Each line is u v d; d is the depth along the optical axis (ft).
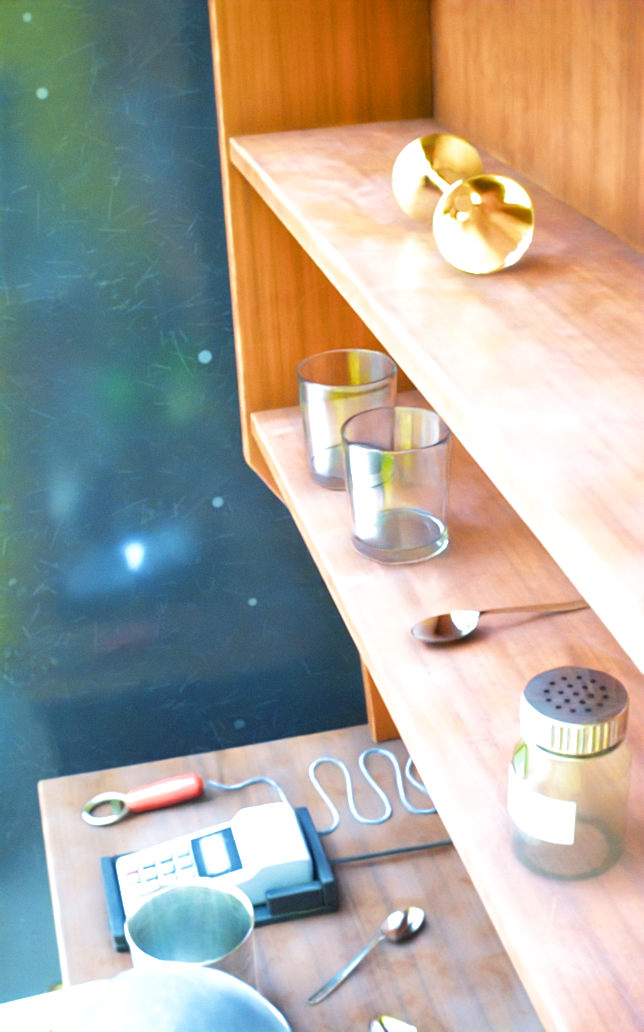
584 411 2.125
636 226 2.792
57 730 5.055
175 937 3.809
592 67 2.855
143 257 4.343
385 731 4.908
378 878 4.326
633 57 2.659
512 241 2.711
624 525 1.809
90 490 4.661
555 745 2.302
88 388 4.499
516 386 2.221
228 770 4.846
